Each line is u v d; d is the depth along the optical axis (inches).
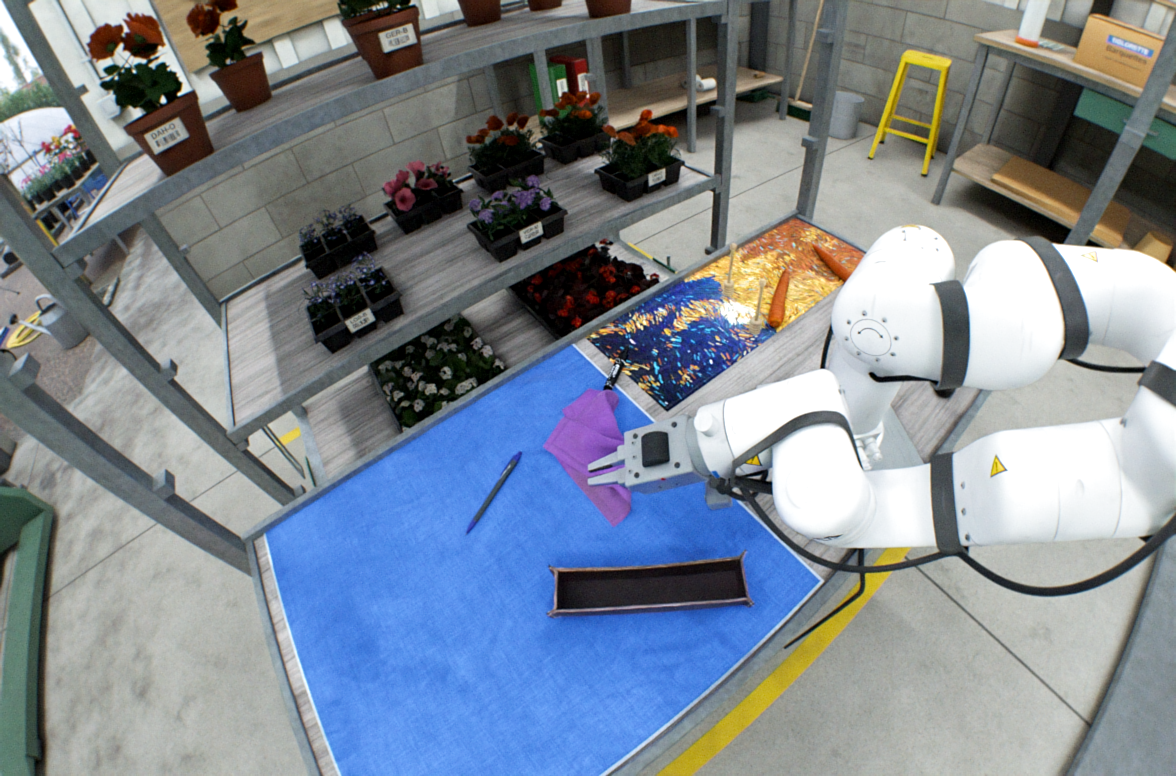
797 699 35.78
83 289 18.48
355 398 54.92
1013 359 11.55
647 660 18.78
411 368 51.94
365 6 22.98
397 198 41.78
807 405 14.67
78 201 201.28
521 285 59.54
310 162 81.38
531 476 25.54
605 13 31.03
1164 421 6.69
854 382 20.19
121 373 78.29
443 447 27.37
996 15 73.21
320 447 50.40
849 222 82.53
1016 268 11.90
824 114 32.47
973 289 12.08
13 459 65.09
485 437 27.56
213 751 34.33
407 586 21.87
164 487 18.04
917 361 14.20
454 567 22.42
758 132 113.90
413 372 54.32
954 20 81.32
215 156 19.74
